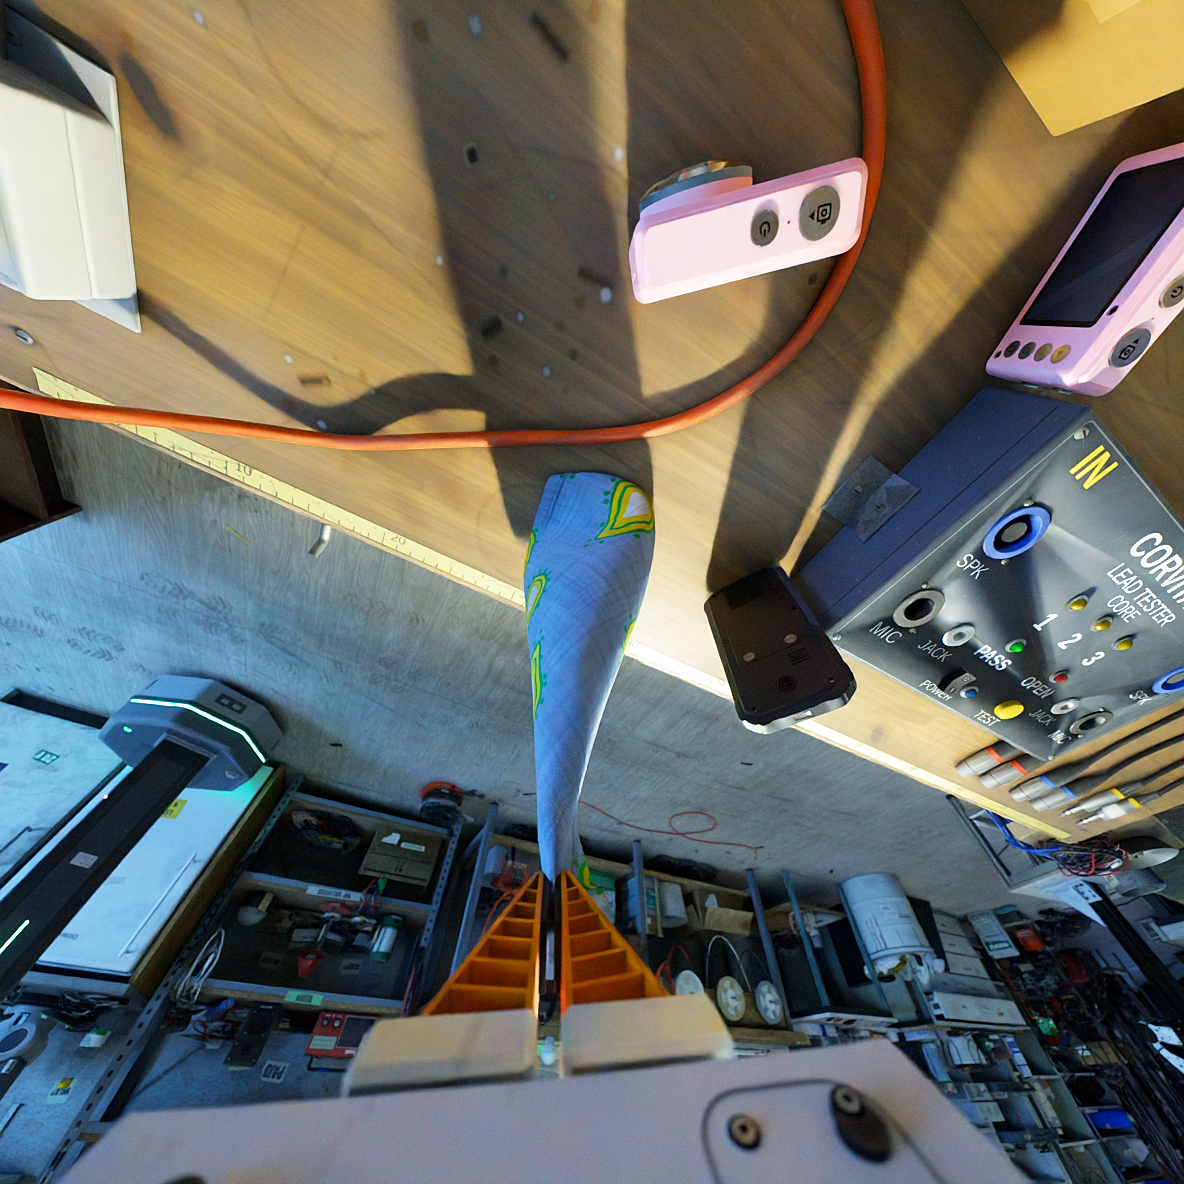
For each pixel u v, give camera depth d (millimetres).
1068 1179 2647
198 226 184
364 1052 60
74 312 204
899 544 233
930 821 2368
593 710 177
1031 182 176
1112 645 263
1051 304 189
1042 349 190
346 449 248
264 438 228
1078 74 142
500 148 170
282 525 1180
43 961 1240
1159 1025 1336
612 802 2207
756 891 2690
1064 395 229
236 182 176
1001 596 239
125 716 1377
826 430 242
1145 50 125
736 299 203
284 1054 1634
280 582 1305
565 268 195
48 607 1371
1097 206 176
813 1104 50
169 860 1533
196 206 180
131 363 218
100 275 181
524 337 213
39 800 1448
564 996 82
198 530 1189
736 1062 57
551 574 232
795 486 263
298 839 1999
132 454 1050
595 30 151
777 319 208
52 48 149
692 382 226
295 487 263
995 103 162
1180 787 511
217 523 1175
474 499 268
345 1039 1560
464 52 154
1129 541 216
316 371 222
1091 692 293
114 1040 1446
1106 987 4275
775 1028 2099
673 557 296
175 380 224
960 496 212
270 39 151
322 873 2110
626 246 190
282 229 185
